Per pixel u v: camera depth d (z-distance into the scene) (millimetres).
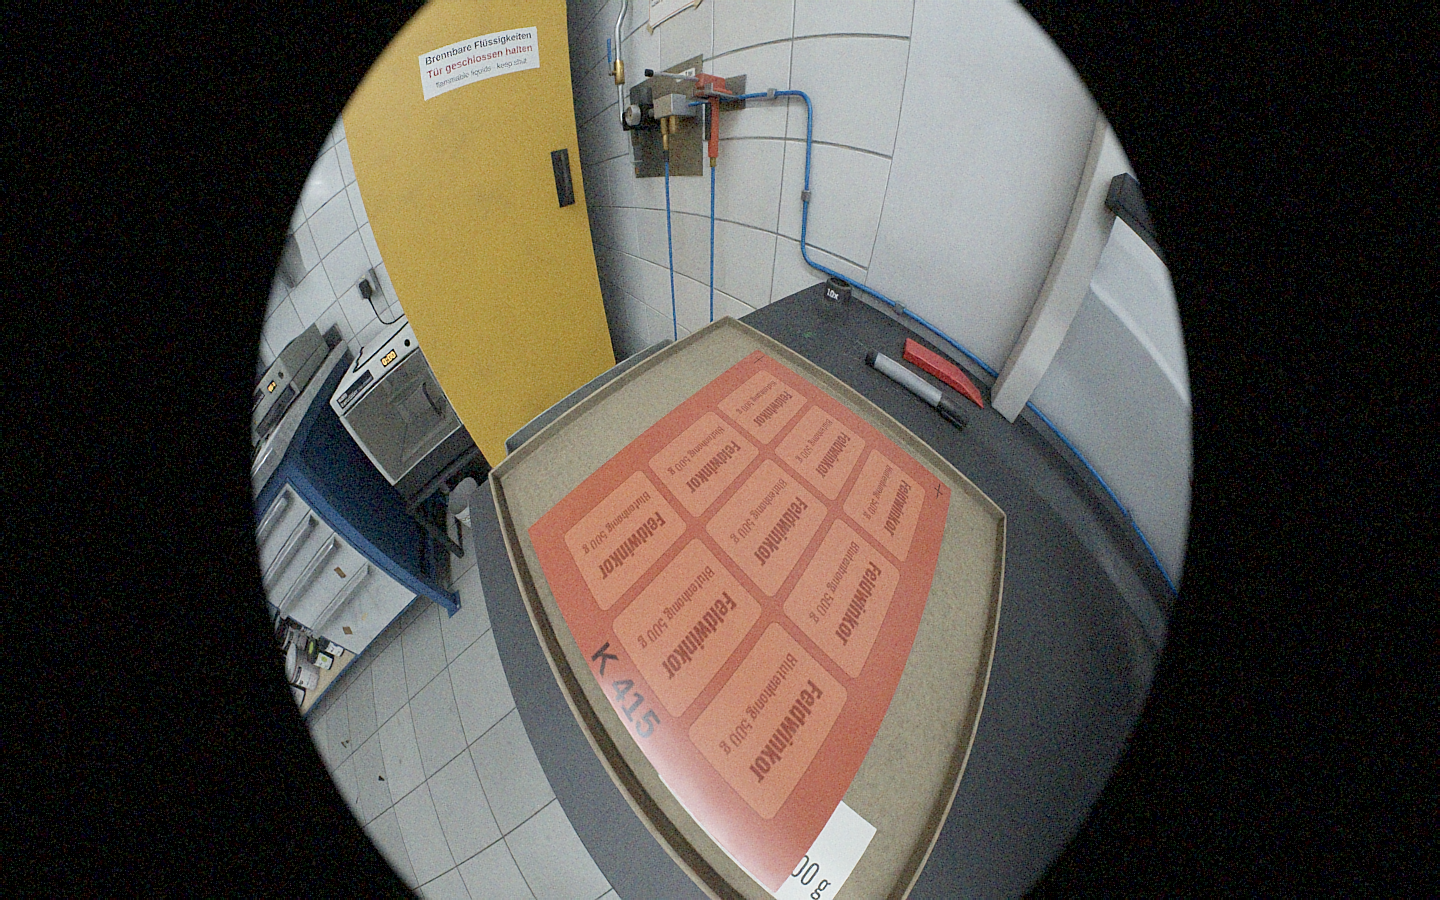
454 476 1088
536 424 297
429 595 651
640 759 91
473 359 586
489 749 517
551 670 112
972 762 75
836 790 80
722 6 238
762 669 116
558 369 830
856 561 147
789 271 484
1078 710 61
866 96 224
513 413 764
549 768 83
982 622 118
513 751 539
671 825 75
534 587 134
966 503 172
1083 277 108
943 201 234
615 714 102
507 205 466
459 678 623
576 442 200
